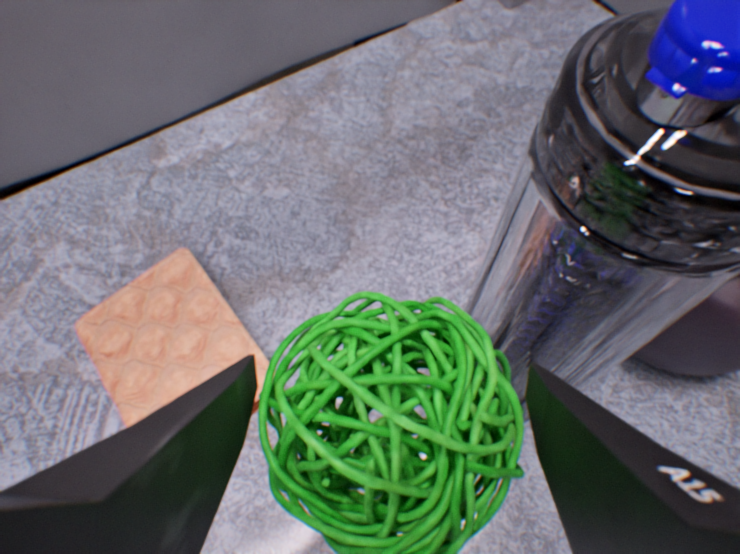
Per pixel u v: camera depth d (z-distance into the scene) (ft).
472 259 1.147
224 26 1.249
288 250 1.158
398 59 1.480
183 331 0.996
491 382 0.356
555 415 0.340
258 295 1.102
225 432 0.349
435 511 0.332
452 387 0.360
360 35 1.514
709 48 0.289
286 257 1.149
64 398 0.991
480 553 0.862
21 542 0.187
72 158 1.274
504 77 1.442
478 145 1.315
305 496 0.369
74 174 1.268
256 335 1.056
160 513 0.278
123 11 1.082
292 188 1.246
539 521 0.886
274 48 1.389
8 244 1.166
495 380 0.357
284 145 1.315
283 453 0.365
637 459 0.267
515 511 0.893
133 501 0.253
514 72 1.452
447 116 1.367
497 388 0.436
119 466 0.256
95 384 1.005
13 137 1.160
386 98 1.400
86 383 1.006
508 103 1.391
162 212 1.210
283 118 1.363
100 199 1.229
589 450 0.298
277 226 1.191
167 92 1.283
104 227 1.189
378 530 0.362
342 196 1.234
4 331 1.060
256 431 0.961
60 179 1.260
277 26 1.343
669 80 0.315
